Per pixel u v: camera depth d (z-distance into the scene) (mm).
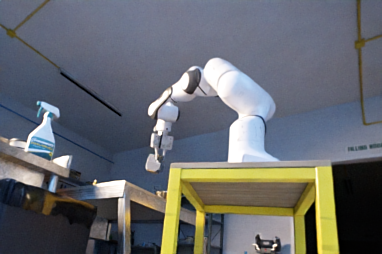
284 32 2687
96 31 2944
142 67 3392
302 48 2842
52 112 1179
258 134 870
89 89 3918
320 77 3200
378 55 2838
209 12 2574
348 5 2386
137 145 5619
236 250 3838
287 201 910
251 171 669
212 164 708
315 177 616
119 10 2667
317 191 605
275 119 4098
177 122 4555
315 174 618
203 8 2543
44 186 4741
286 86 3408
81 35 3022
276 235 3582
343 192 6813
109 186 998
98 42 3088
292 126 3908
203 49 3003
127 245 884
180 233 4481
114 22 2806
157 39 2948
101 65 3446
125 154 5948
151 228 4878
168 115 1560
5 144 938
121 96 4036
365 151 3283
